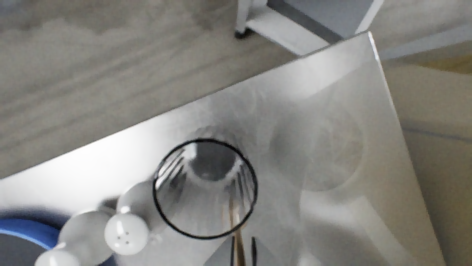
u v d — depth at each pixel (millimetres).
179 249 279
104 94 1100
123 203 222
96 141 263
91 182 268
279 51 1092
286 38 874
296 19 834
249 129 264
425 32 1094
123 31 1070
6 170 1132
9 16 1054
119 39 1073
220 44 1084
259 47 1089
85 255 212
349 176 273
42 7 1052
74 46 1073
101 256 231
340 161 271
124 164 266
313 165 271
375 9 881
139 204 215
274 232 279
